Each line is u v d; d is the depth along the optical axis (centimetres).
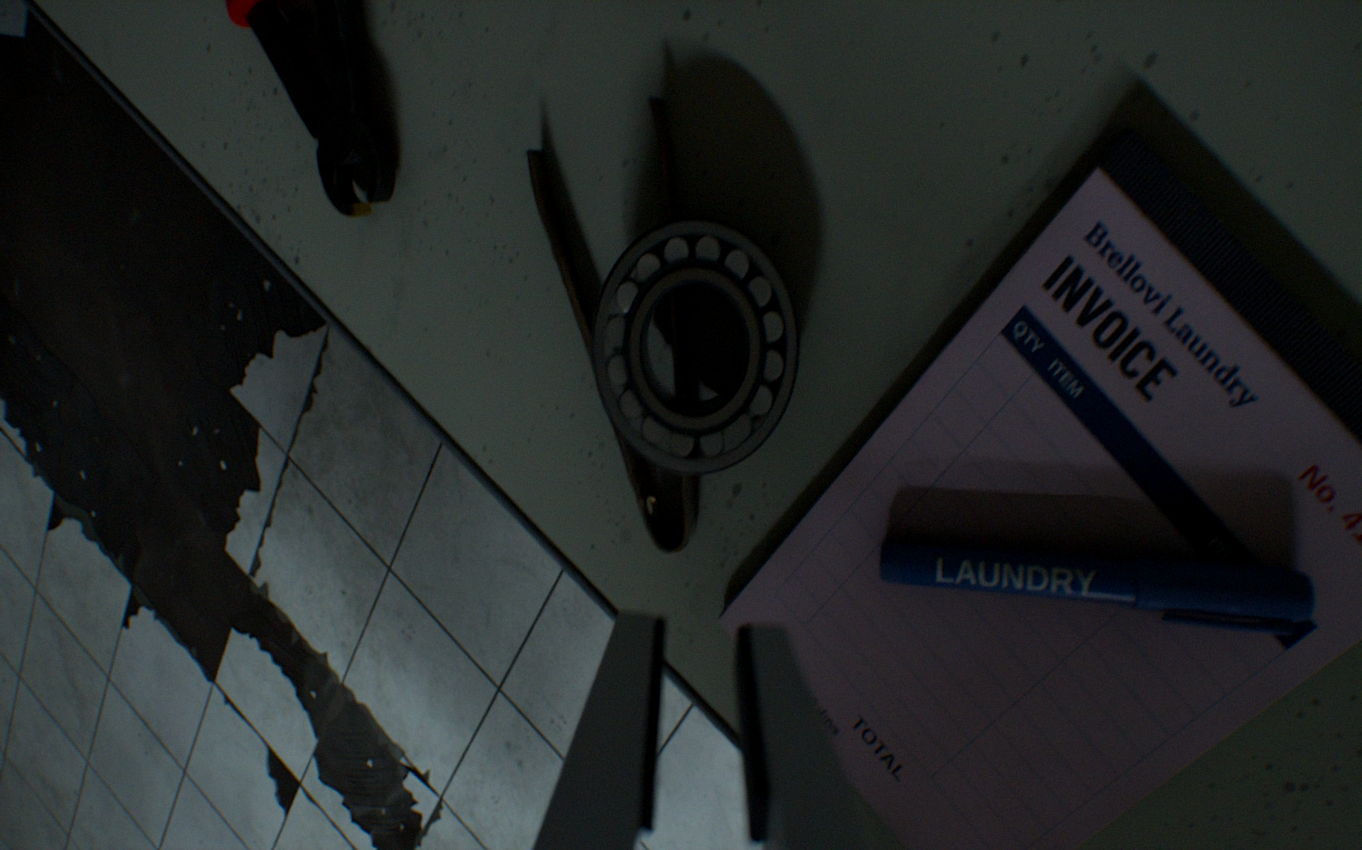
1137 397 25.2
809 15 27.4
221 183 39.8
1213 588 24.2
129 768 220.9
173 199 166.8
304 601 177.2
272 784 196.5
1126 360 25.1
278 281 160.6
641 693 9.8
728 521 32.7
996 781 29.7
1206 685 26.2
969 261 27.1
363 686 175.5
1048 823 29.3
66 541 209.3
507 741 161.9
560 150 32.1
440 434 37.8
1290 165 23.1
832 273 28.9
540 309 34.1
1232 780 27.3
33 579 219.6
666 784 148.4
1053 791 29.0
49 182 181.2
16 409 206.4
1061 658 27.9
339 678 178.1
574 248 32.8
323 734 185.6
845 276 28.8
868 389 29.3
